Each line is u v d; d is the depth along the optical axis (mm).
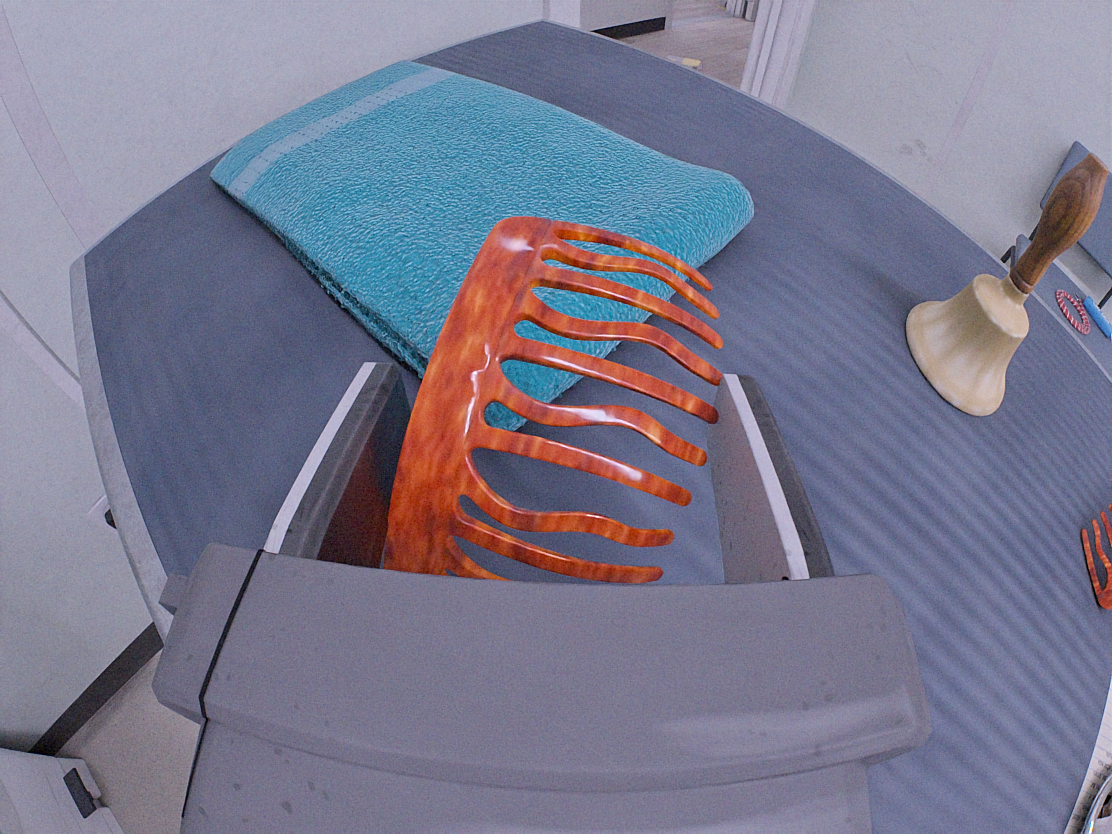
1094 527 180
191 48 317
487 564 187
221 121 406
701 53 2388
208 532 184
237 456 203
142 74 293
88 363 234
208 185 316
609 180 267
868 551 190
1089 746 120
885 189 335
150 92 314
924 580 182
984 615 171
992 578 180
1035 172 905
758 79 1317
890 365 242
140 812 590
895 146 1256
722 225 253
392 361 231
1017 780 123
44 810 355
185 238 283
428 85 337
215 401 217
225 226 287
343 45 451
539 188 263
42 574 474
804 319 254
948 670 160
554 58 418
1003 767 129
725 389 111
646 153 285
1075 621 162
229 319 244
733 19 2924
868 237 297
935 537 193
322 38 424
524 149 286
